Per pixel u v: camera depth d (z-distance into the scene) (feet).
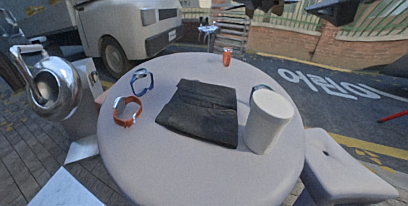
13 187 2.470
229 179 0.621
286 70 7.232
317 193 1.188
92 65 3.399
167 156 0.737
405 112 3.303
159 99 1.184
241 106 1.064
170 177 0.644
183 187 0.605
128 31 4.959
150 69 1.746
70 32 8.470
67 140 3.658
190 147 0.780
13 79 6.613
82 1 5.084
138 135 0.863
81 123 3.375
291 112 0.565
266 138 0.638
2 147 3.380
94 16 5.188
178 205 0.546
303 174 1.397
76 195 1.059
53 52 8.755
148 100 1.178
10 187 2.470
